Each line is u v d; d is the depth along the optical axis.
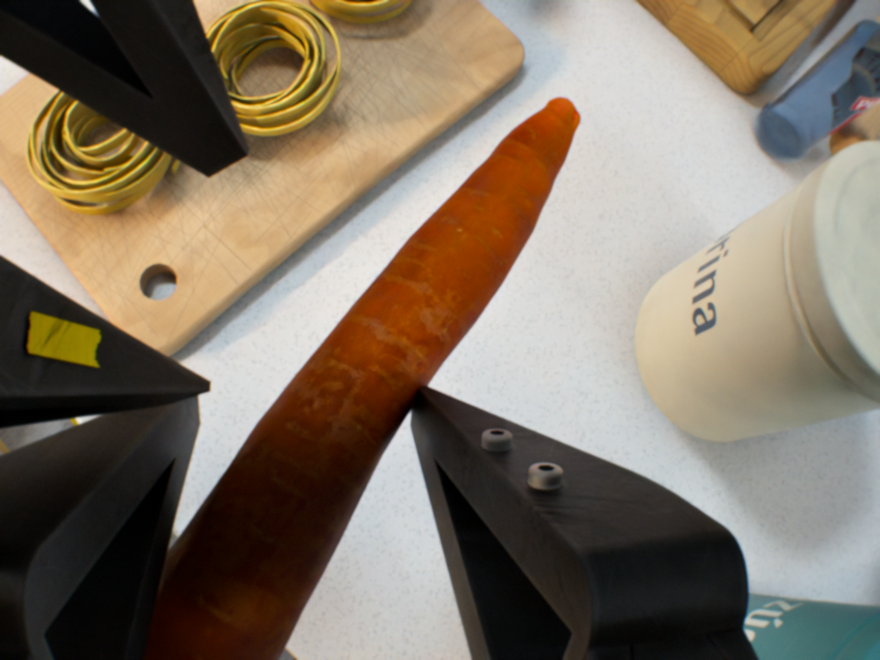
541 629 0.109
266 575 0.120
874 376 0.234
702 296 0.317
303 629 0.322
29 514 0.074
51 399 0.073
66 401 0.077
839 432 0.397
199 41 0.105
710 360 0.316
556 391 0.370
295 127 0.338
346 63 0.372
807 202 0.247
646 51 0.430
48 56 0.101
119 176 0.309
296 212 0.349
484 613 0.110
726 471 0.378
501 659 0.104
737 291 0.289
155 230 0.335
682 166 0.415
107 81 0.106
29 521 0.072
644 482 0.095
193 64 0.103
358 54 0.375
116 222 0.332
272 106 0.326
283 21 0.342
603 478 0.096
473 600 0.111
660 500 0.089
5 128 0.331
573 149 0.403
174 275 0.345
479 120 0.396
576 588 0.076
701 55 0.433
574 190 0.397
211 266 0.336
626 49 0.427
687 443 0.377
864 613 0.240
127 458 0.097
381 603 0.331
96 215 0.331
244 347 0.346
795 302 0.251
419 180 0.381
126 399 0.088
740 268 0.288
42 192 0.328
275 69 0.364
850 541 0.383
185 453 0.131
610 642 0.074
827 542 0.380
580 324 0.380
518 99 0.404
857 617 0.239
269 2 0.331
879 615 0.230
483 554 0.118
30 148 0.311
